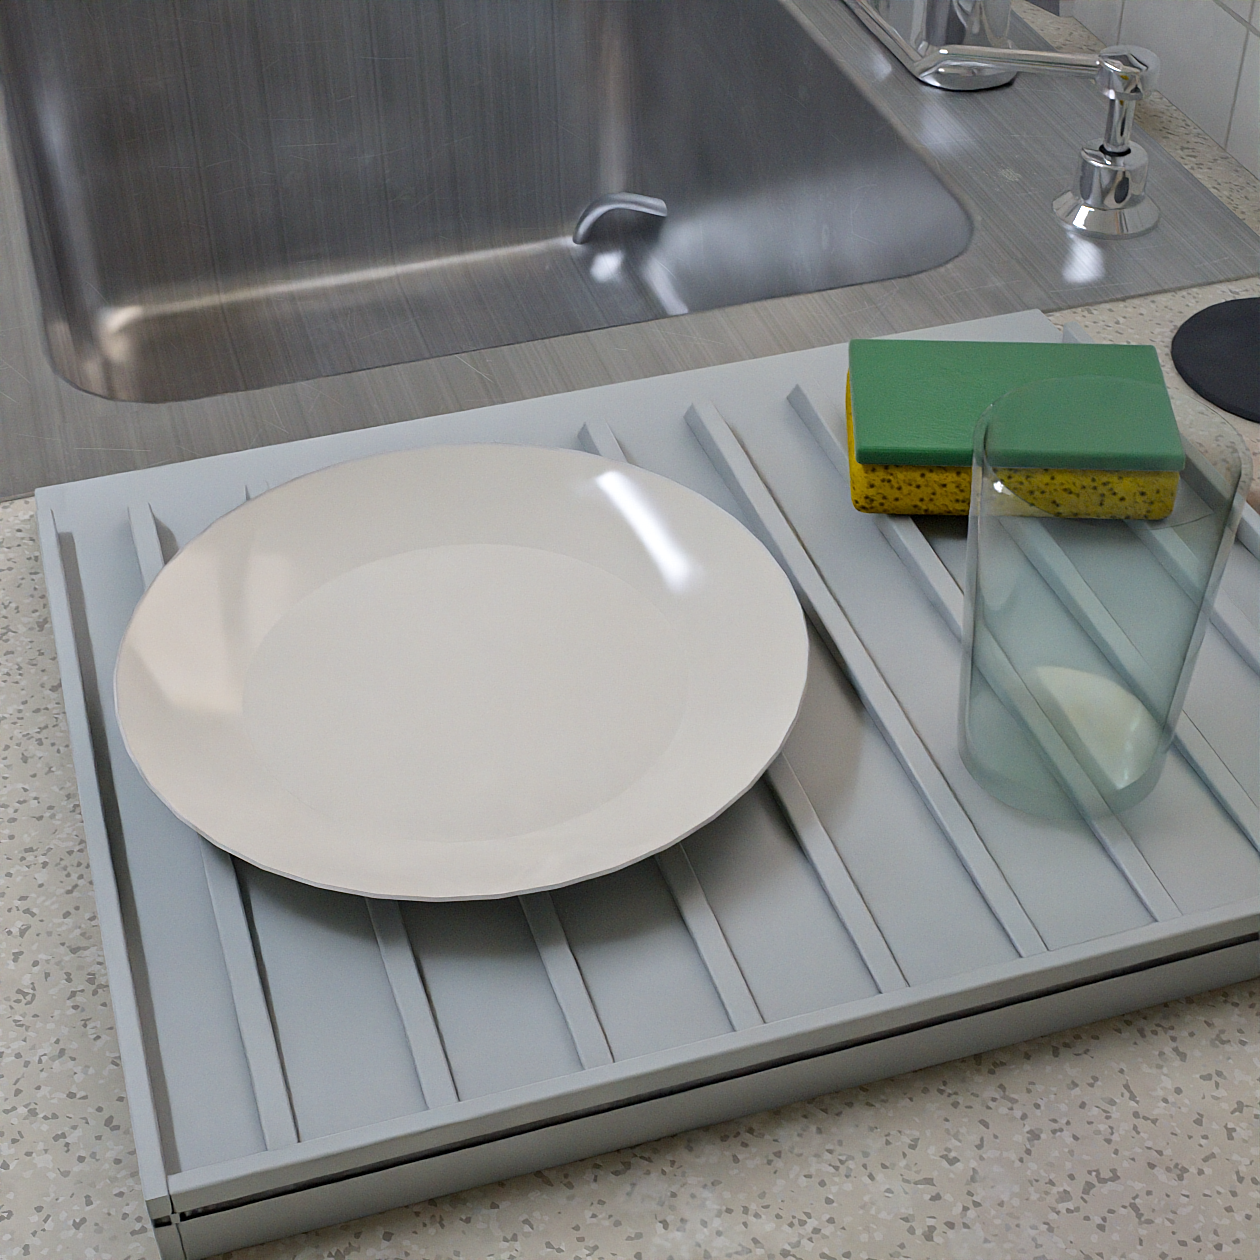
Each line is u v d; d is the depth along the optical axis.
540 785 0.608
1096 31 1.057
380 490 0.700
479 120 1.378
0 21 1.204
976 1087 0.559
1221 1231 0.524
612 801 0.601
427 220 1.410
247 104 1.322
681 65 1.271
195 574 0.663
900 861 0.595
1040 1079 0.561
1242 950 0.575
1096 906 0.580
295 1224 0.521
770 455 0.760
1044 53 0.875
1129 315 0.855
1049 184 0.937
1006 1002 0.556
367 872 0.567
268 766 0.614
